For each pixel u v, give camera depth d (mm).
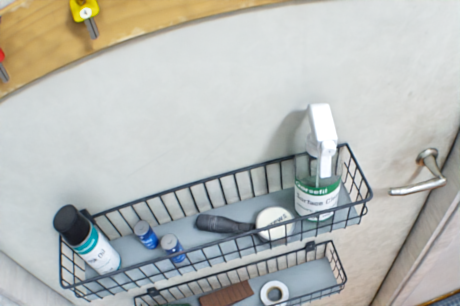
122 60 316
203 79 378
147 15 273
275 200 596
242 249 525
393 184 715
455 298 1544
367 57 418
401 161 651
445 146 648
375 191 717
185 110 408
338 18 355
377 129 551
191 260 551
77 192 451
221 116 436
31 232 476
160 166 474
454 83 498
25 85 282
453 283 1426
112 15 257
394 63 437
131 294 770
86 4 221
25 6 203
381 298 1353
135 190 496
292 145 528
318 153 452
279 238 533
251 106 438
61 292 660
